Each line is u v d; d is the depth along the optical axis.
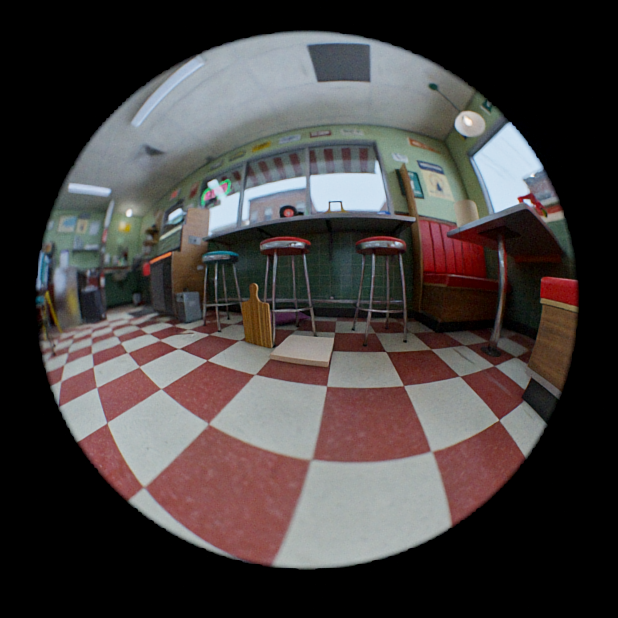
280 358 0.706
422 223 1.098
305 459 0.221
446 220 1.092
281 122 1.087
